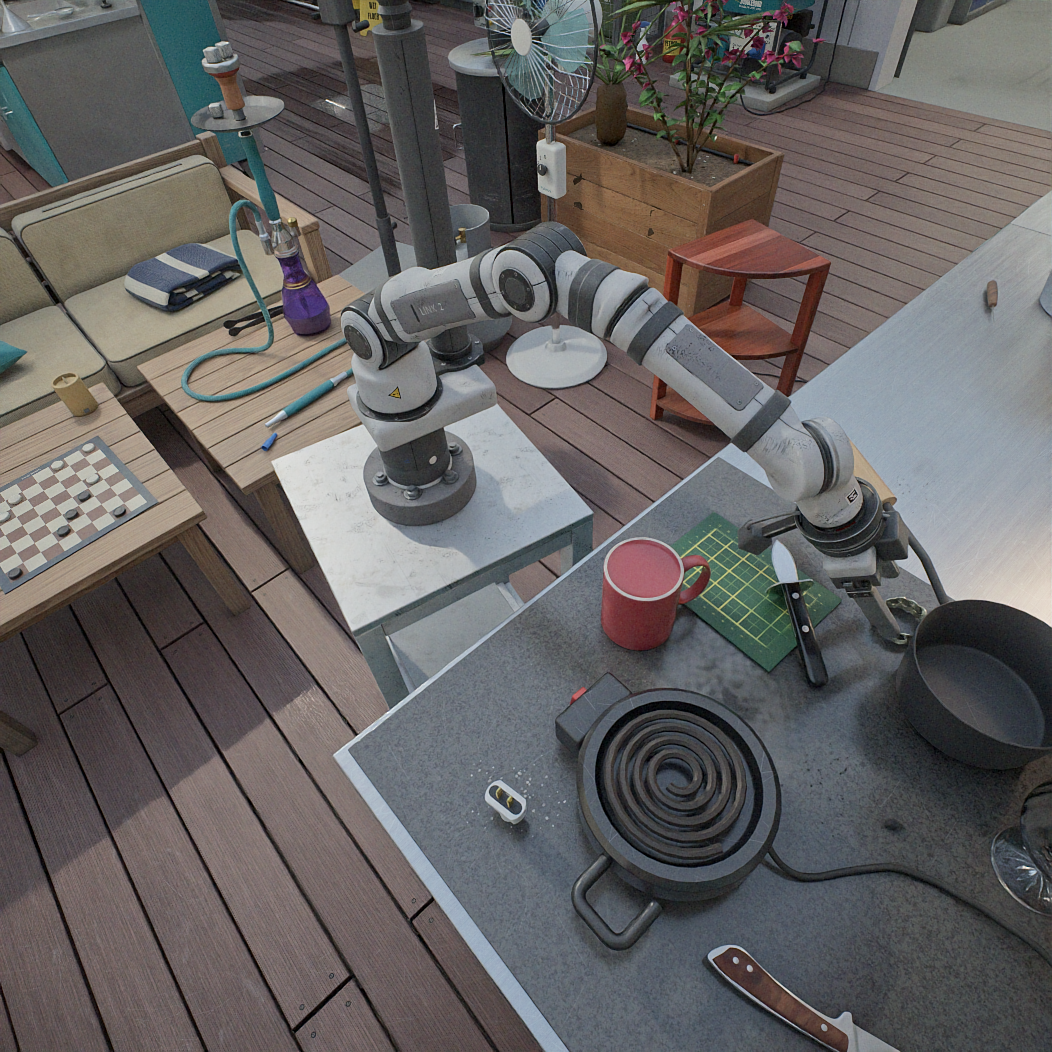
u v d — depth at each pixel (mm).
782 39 3950
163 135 3245
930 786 615
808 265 1758
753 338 1993
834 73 4224
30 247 2231
